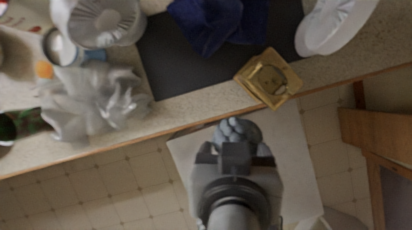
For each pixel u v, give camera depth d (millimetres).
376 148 1116
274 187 160
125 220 1615
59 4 236
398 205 1489
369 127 1121
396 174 1435
